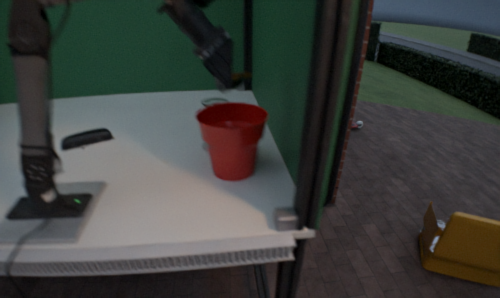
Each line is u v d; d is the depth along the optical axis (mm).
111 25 1181
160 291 1355
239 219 573
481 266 1256
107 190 656
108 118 1066
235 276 1444
